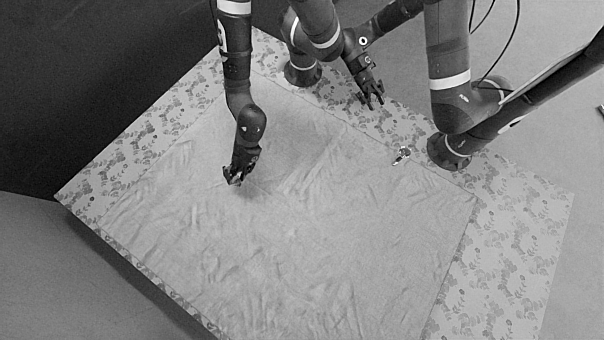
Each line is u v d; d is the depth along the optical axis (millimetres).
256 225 920
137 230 906
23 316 564
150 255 875
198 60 1420
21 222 862
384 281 856
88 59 953
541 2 2598
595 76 2235
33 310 594
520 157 1919
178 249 884
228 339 787
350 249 894
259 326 801
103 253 1041
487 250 901
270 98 1134
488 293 849
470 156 1030
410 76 2199
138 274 1078
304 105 1123
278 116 1096
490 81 710
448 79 644
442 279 862
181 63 1332
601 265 1633
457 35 588
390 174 1005
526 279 867
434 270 872
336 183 986
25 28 763
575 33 2435
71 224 1079
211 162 1011
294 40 843
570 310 1532
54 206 1122
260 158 1021
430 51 642
